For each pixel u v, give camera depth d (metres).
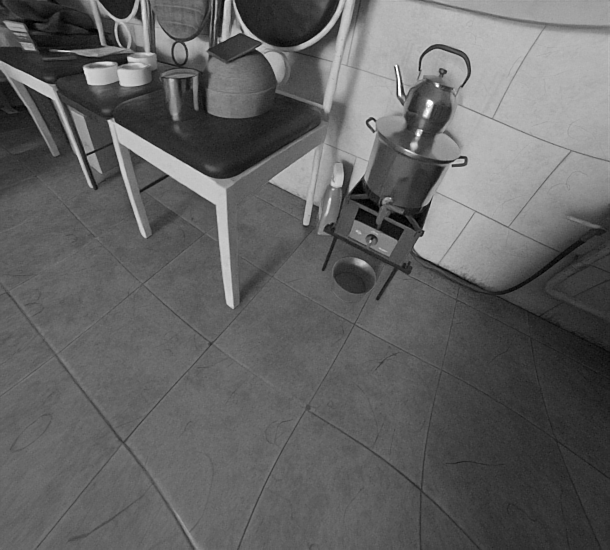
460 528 0.471
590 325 0.776
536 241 0.741
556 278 0.718
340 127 0.928
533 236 0.738
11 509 0.433
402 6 0.628
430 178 0.591
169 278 0.813
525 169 0.666
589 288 0.722
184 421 0.529
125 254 0.848
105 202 1.012
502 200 0.745
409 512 0.471
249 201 1.139
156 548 0.412
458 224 0.868
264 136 0.556
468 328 0.799
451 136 0.744
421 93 0.531
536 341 0.781
